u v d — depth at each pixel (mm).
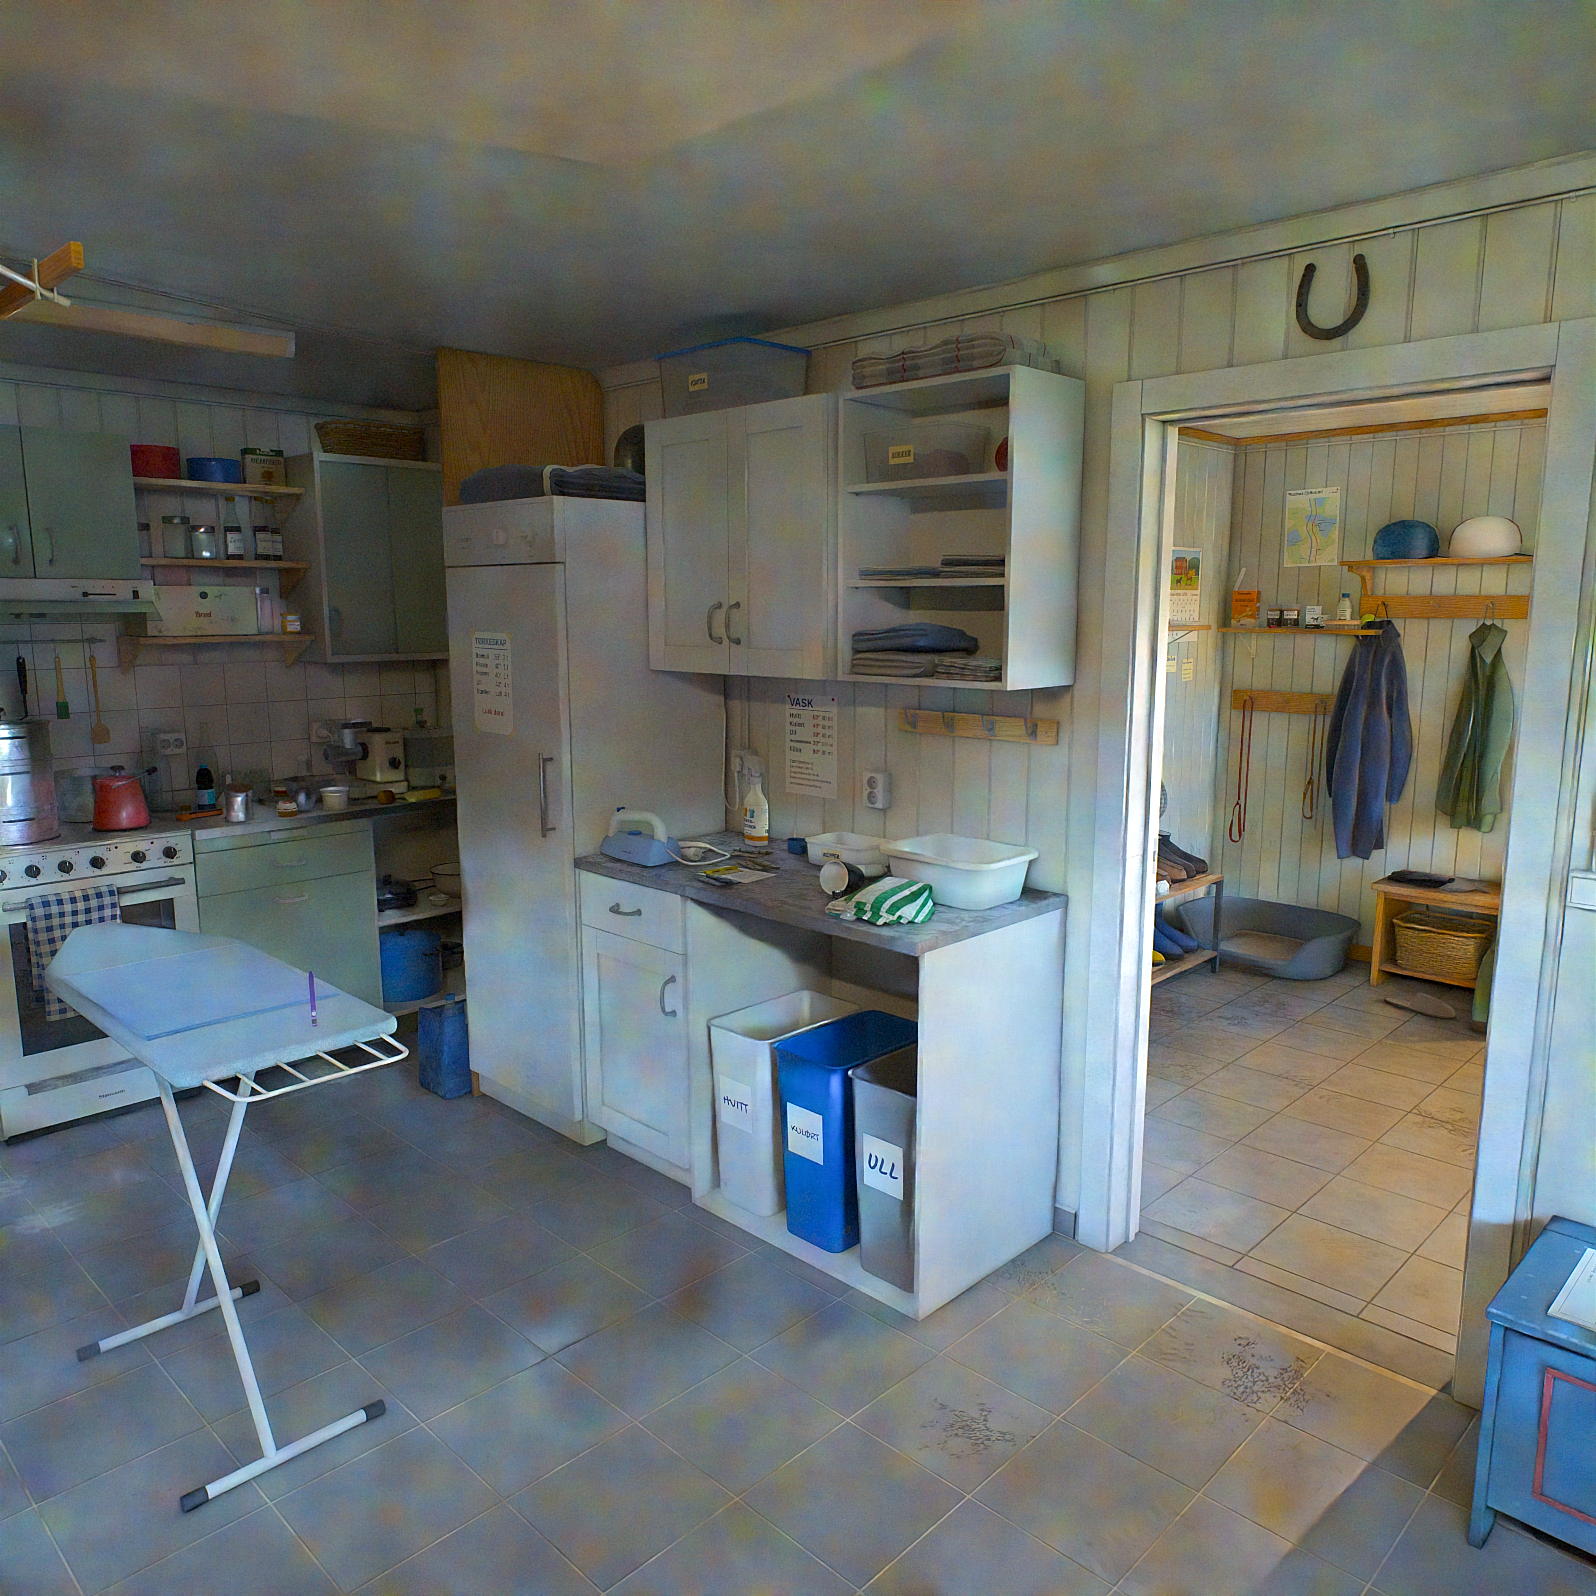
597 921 3410
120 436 3795
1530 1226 2350
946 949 2653
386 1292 2859
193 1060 1961
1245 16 1574
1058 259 2688
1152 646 2834
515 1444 2342
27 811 3555
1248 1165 3504
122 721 4194
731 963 3270
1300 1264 2979
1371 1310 2786
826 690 3479
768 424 3070
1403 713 5173
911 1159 2749
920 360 2753
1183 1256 3017
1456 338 2238
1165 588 2822
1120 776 2835
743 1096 3136
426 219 2408
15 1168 3486
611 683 3454
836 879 3019
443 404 3627
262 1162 3523
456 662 3700
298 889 4129
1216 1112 3868
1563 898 2239
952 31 1616
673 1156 3291
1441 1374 2555
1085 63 1712
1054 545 2772
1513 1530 2126
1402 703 5170
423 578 4608
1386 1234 3121
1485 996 4565
